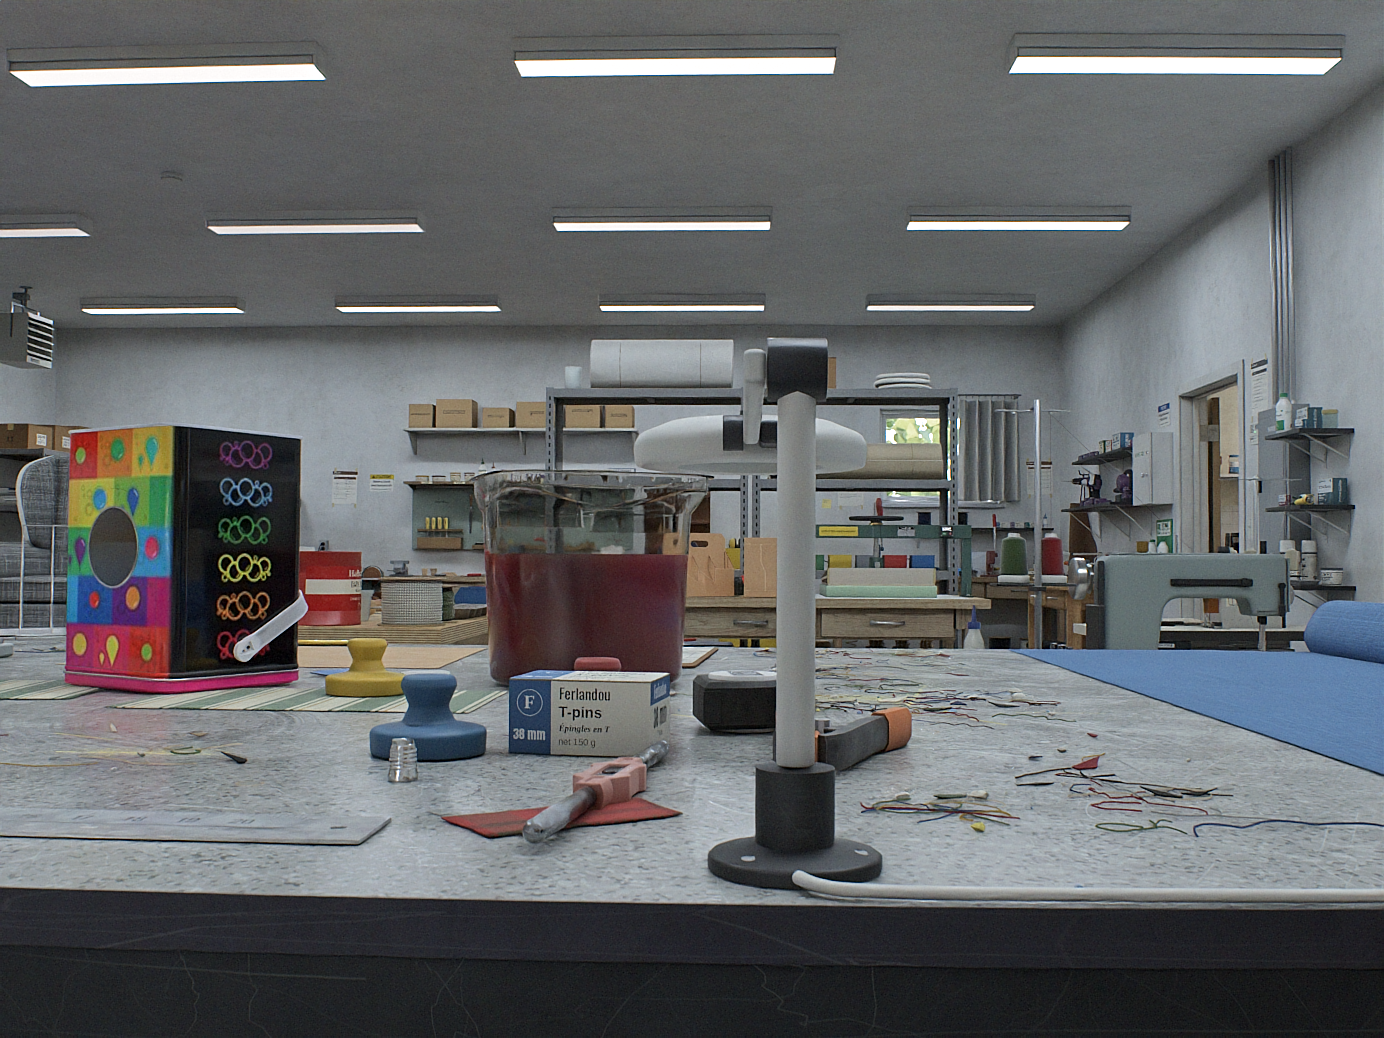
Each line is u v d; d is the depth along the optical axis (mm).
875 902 469
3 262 8684
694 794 687
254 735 901
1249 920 458
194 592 1169
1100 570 3153
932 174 6658
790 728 516
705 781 728
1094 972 465
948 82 5369
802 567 518
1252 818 619
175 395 11147
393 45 5008
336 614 2967
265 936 472
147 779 716
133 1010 479
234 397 11126
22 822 582
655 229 7460
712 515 10931
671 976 471
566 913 468
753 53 4899
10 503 9997
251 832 569
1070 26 4785
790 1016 469
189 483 1166
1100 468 9590
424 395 11061
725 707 920
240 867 514
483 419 10768
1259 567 3156
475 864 525
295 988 477
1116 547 9166
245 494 1220
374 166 6569
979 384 10880
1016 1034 466
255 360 11129
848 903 468
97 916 475
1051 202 7152
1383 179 5283
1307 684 1304
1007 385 10870
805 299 9878
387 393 11074
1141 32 4828
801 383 517
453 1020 474
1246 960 458
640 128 5979
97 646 1197
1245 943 458
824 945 464
